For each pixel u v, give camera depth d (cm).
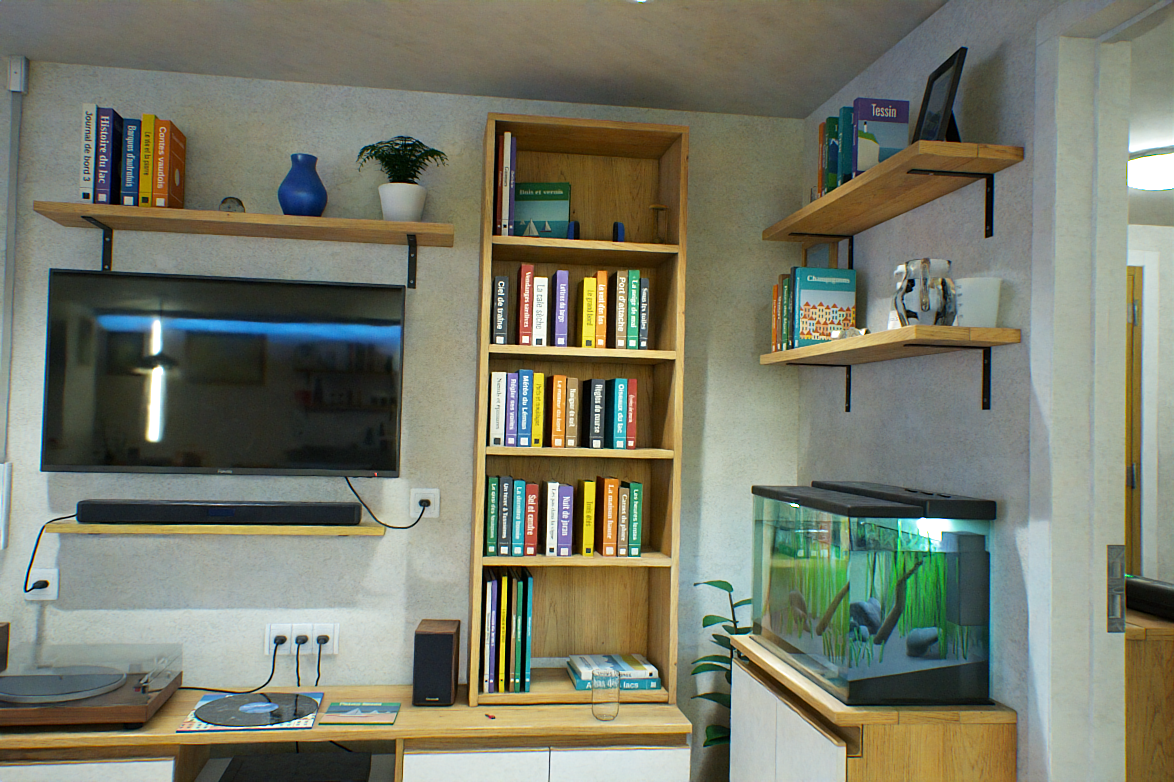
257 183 294.7
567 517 276.7
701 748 308.1
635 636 305.5
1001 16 208.3
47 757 242.1
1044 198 188.9
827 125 245.6
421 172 301.5
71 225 284.7
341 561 294.7
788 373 315.8
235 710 258.0
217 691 278.1
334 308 288.9
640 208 309.9
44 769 237.6
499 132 286.5
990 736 193.3
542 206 294.1
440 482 299.5
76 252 287.1
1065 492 184.1
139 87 290.9
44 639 282.8
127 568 286.4
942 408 226.3
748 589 311.8
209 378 283.4
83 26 260.3
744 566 311.9
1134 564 461.1
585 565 274.9
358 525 287.0
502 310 275.7
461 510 300.1
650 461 307.9
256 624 290.8
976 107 216.5
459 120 303.6
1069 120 186.5
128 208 268.4
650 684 280.2
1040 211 190.0
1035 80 193.3
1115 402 186.0
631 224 309.3
